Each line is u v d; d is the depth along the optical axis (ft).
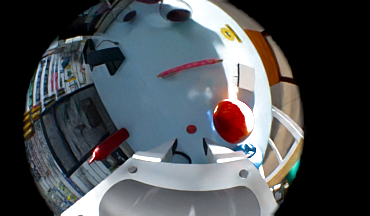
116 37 0.407
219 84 0.394
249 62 0.192
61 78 1.440
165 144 0.345
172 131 0.755
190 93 0.516
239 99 0.367
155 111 0.722
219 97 0.436
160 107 0.679
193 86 0.482
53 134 0.522
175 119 0.677
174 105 0.616
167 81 0.538
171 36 0.324
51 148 0.417
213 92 0.440
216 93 0.434
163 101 0.638
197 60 0.374
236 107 0.261
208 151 0.268
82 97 1.157
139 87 0.660
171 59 0.435
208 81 0.419
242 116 0.240
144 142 1.050
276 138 1.171
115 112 1.019
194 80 0.457
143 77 0.593
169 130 0.764
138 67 0.556
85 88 1.198
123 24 0.286
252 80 0.221
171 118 0.689
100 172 3.080
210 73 0.385
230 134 0.295
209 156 0.245
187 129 0.574
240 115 0.245
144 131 0.932
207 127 0.584
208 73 0.391
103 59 0.388
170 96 0.592
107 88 0.853
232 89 0.364
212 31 0.192
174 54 0.406
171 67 0.469
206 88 0.449
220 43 0.230
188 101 0.553
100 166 3.213
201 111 0.546
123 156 3.814
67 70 1.627
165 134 0.812
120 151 3.764
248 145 0.380
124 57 0.510
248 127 0.229
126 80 0.673
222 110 0.312
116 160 3.459
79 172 2.094
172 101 0.606
